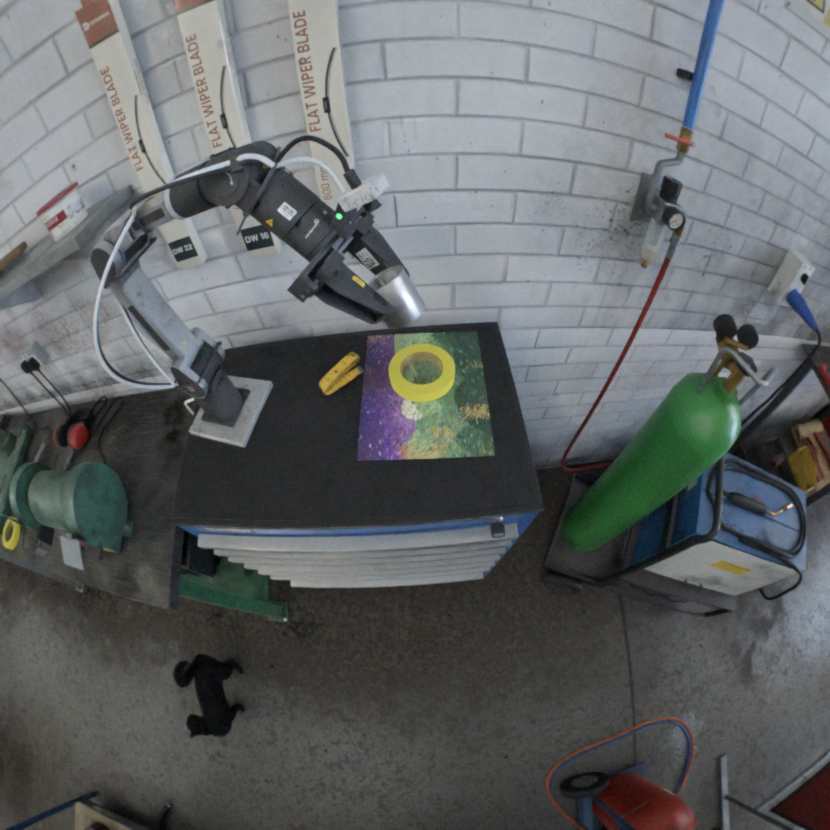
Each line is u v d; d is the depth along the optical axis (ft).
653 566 3.332
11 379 2.407
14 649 2.765
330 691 3.725
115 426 2.763
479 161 1.776
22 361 2.102
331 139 1.495
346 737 3.337
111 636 3.639
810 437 4.694
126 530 2.159
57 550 1.978
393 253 1.285
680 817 1.323
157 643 3.774
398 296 1.190
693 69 1.015
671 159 1.504
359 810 2.610
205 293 2.318
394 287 1.169
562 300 2.736
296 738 3.255
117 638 3.648
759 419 4.292
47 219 0.996
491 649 4.071
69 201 1.057
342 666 3.942
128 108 0.932
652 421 2.474
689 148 1.515
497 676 3.852
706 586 3.198
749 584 2.711
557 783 2.781
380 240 1.255
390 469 2.044
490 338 2.572
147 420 2.796
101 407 2.871
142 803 1.928
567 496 4.652
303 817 2.431
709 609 3.965
